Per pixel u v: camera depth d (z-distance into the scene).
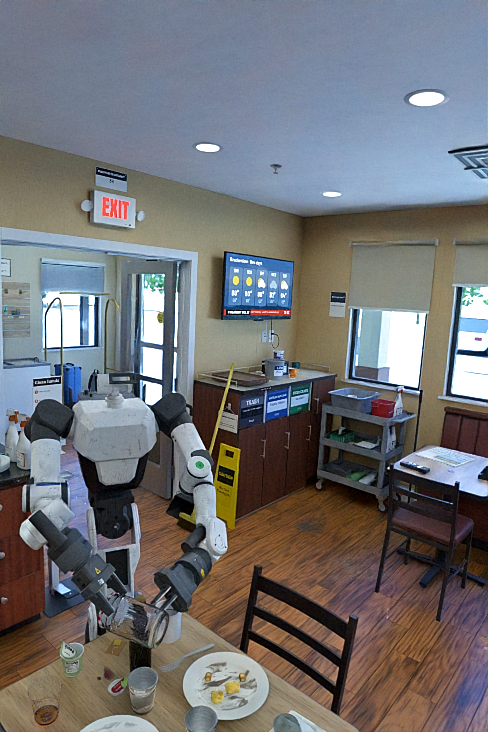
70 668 1.221
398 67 1.585
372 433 4.436
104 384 1.541
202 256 3.774
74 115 2.194
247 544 3.384
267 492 3.990
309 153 2.634
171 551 3.237
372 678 2.189
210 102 1.985
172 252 3.522
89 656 1.309
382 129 2.189
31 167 2.669
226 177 3.286
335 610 2.689
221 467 3.685
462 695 2.095
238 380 3.696
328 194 3.638
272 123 2.199
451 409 3.848
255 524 3.692
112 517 1.630
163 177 3.368
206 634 1.429
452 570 2.782
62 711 1.121
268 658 2.296
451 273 3.846
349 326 4.509
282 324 4.707
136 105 2.050
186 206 3.579
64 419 1.506
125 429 1.544
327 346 4.687
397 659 2.317
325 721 1.136
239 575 2.996
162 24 1.396
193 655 1.339
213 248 3.854
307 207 4.231
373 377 7.048
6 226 2.613
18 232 2.655
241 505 3.742
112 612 1.066
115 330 7.096
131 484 1.617
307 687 2.124
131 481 1.614
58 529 1.102
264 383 3.845
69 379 6.090
